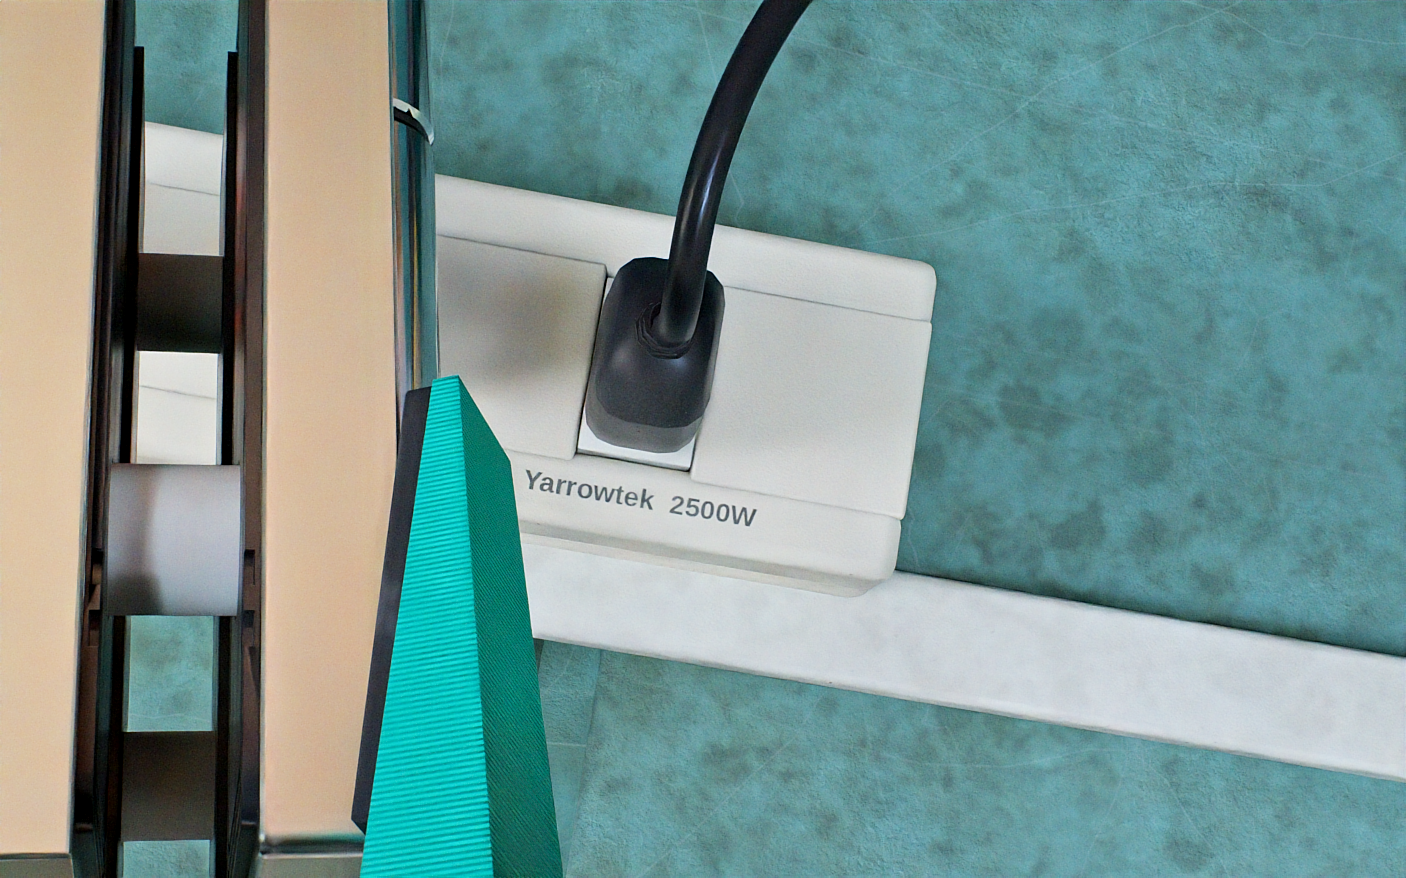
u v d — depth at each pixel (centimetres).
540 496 32.0
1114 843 35.2
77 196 13.1
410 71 19.1
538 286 32.6
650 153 36.6
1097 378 36.7
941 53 37.5
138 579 13.7
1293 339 37.1
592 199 36.4
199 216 32.3
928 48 37.5
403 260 18.2
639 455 32.3
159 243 32.2
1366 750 34.9
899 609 34.6
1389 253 37.6
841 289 33.1
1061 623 34.8
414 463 12.7
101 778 13.3
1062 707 34.5
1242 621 36.1
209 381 31.9
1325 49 38.2
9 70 13.4
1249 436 36.7
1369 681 35.1
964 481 36.1
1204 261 37.2
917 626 34.6
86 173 13.2
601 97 36.7
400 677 11.5
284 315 13.1
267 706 12.1
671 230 33.0
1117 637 34.8
